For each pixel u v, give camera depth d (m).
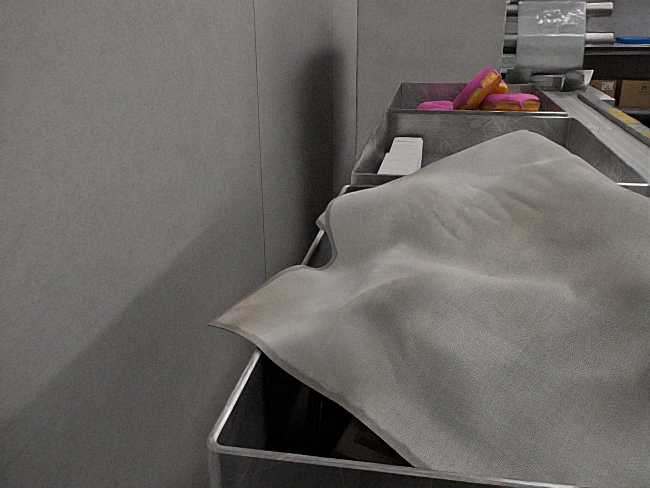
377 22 1.795
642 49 5.388
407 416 0.282
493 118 0.943
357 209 0.390
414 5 1.762
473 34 1.762
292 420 0.358
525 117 0.934
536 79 2.229
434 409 0.277
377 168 0.884
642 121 6.207
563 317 0.267
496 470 0.263
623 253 0.275
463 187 0.366
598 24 5.998
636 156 1.077
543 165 0.348
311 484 0.233
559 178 0.330
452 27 1.765
